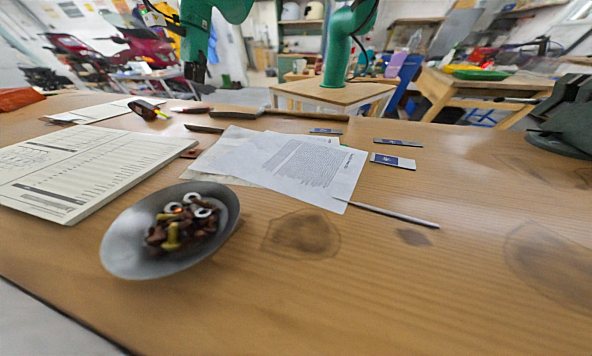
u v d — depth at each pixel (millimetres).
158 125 495
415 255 193
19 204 244
